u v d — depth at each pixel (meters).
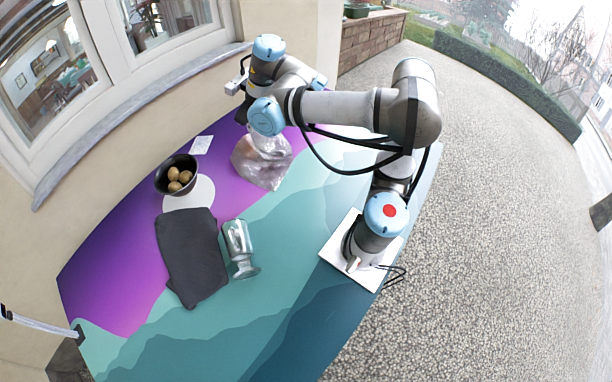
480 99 2.505
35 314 0.340
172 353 0.381
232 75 0.889
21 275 0.292
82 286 0.438
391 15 2.653
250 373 0.374
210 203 0.640
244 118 0.480
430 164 0.729
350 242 0.469
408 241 1.298
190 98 0.782
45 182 0.385
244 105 0.476
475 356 0.794
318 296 0.487
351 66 2.657
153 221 0.599
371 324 1.018
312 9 0.997
